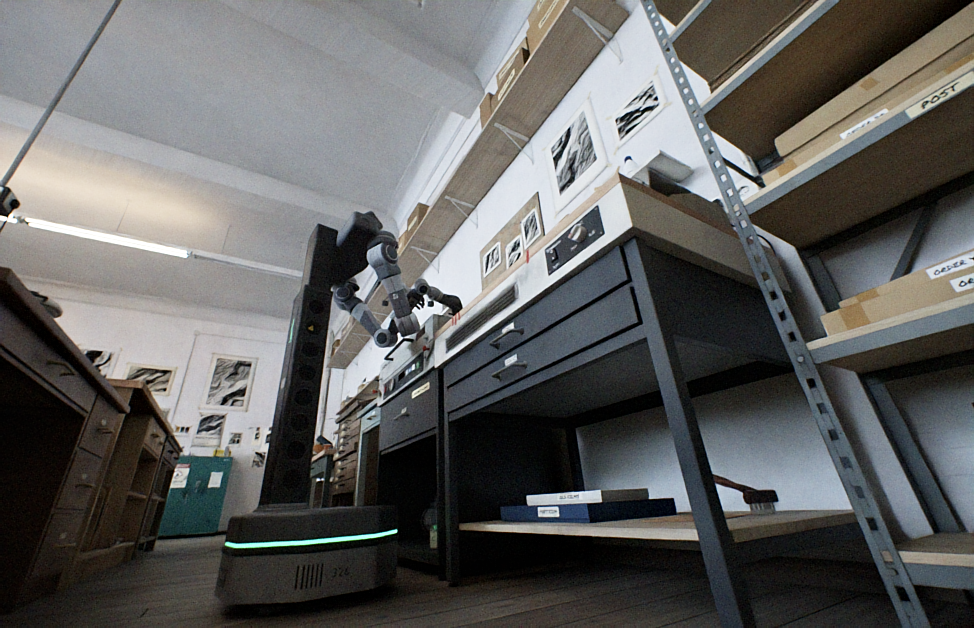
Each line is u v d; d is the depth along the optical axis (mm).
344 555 1102
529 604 992
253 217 5309
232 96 3770
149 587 1588
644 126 1823
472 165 2894
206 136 4149
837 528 792
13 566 1275
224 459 6362
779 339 1044
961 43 821
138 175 4194
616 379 1213
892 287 755
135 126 4002
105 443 1757
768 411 1187
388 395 2125
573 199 2185
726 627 571
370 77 3674
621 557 1512
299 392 1351
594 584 1176
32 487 1363
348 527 1136
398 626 871
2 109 3599
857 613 781
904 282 739
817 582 1009
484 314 1307
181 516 5830
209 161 4395
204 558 2655
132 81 3593
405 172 4720
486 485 1566
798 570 1046
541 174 2514
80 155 3930
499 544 1496
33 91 3629
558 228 1040
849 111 964
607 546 1580
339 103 3892
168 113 3893
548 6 2187
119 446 2373
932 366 894
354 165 4600
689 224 969
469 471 1553
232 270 6420
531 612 920
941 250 935
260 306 7570
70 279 6412
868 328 727
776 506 1128
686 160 1593
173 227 5407
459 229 3531
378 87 3765
